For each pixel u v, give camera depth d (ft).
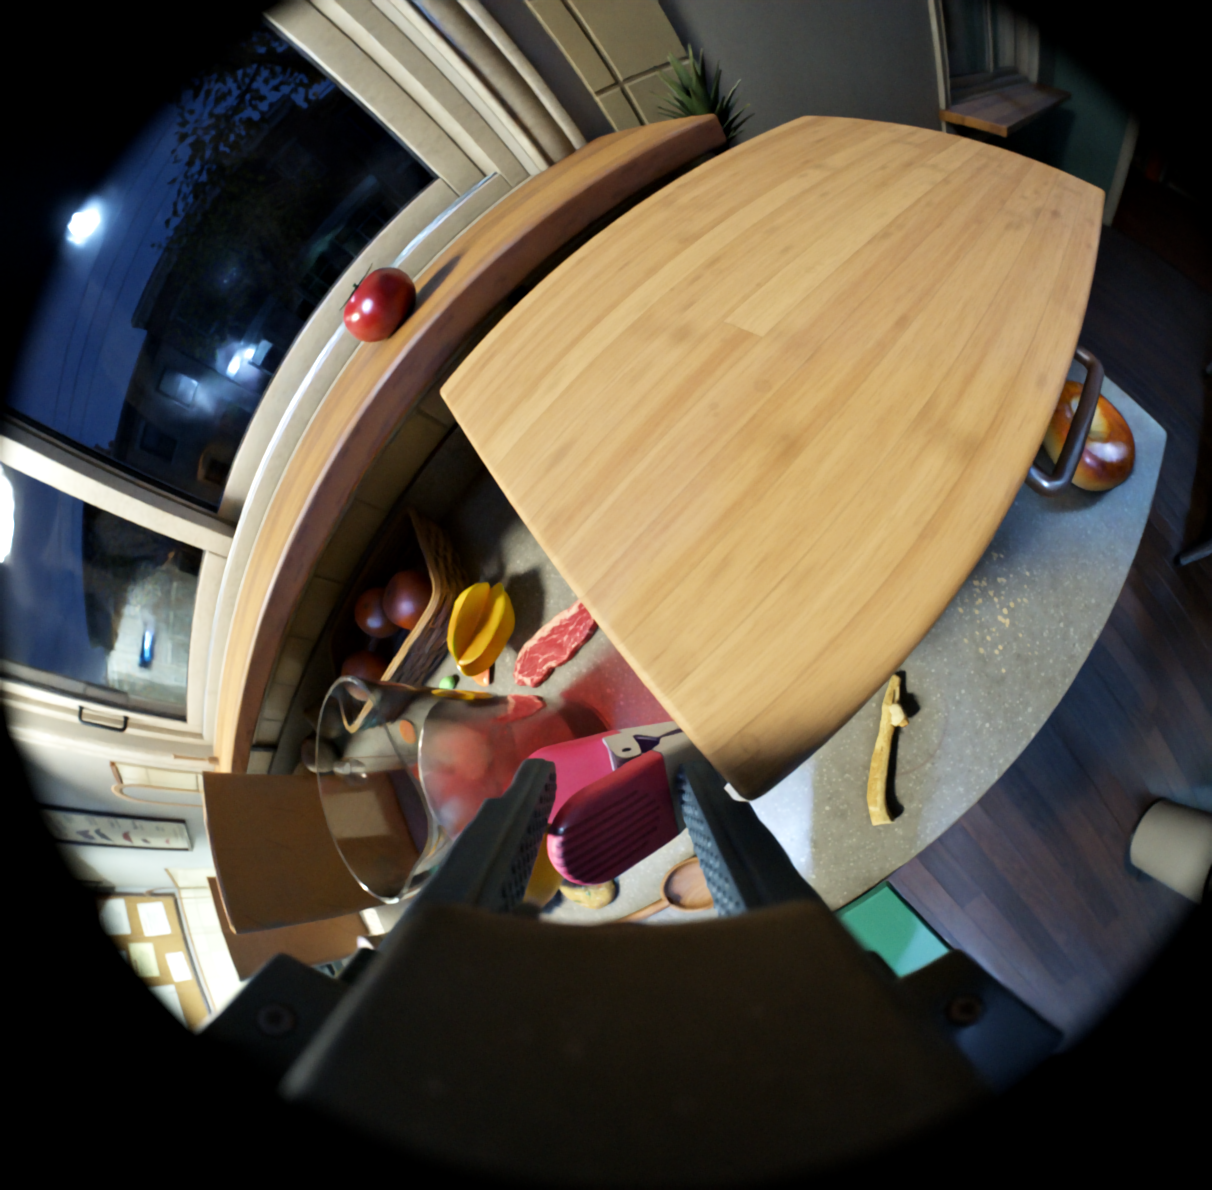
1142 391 1.839
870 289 0.319
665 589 0.326
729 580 0.303
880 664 0.233
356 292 0.605
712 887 0.206
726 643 0.289
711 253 0.446
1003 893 1.591
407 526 1.486
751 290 0.390
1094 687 1.852
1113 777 1.362
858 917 0.506
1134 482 0.463
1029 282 0.223
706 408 0.364
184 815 1.202
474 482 1.600
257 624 0.740
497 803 0.261
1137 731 1.341
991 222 0.256
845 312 0.326
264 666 0.817
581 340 0.495
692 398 0.375
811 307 0.346
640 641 0.321
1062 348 0.198
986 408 0.236
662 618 0.319
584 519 0.387
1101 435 0.476
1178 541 1.414
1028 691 0.550
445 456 1.457
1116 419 0.439
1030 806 1.857
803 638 0.265
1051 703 0.507
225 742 0.950
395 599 1.220
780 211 0.423
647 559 0.342
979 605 0.672
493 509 1.477
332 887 0.717
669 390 0.392
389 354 0.684
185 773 1.124
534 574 1.273
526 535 1.345
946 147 0.319
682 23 0.485
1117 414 0.437
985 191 0.266
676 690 0.294
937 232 0.295
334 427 0.738
